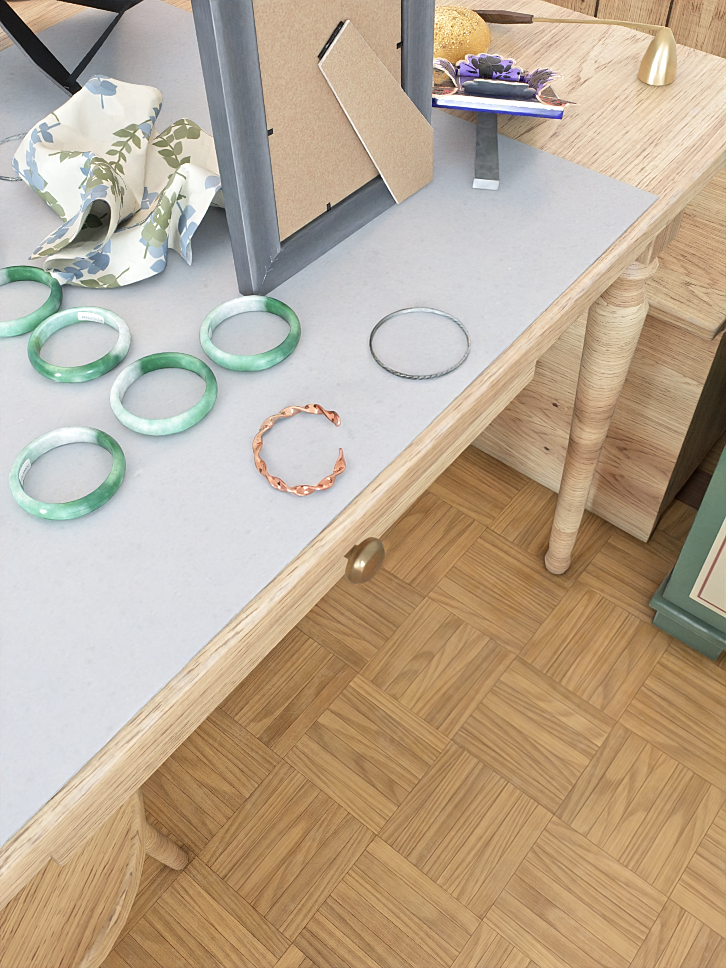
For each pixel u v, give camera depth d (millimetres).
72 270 689
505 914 1122
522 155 777
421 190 750
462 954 1096
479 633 1359
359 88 633
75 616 513
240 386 619
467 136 797
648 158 772
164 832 1193
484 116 786
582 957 1091
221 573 528
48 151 698
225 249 710
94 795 463
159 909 1136
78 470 577
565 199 737
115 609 515
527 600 1392
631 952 1093
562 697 1294
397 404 605
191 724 598
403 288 676
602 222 718
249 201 613
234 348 642
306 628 1372
